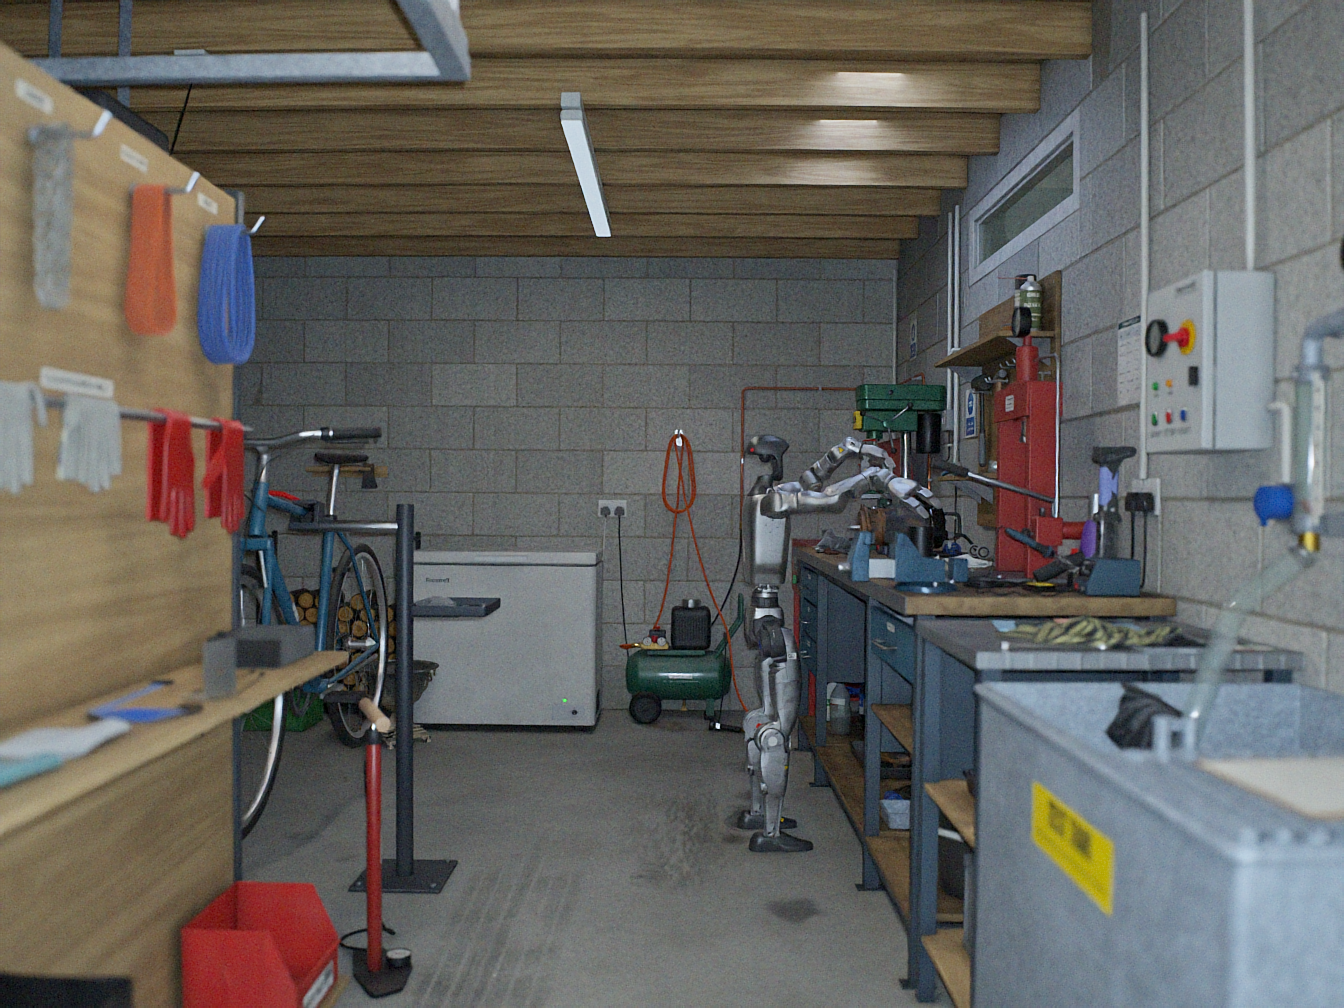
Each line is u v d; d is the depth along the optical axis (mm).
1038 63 3401
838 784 3656
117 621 1753
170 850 1940
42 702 1538
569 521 5710
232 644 1710
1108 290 2866
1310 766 1235
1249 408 2040
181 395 1978
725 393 5695
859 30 2968
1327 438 1872
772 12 2970
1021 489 2831
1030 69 3402
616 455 5703
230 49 2986
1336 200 1845
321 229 5189
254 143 3868
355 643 3678
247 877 3141
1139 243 2667
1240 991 1015
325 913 2192
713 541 5705
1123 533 2758
